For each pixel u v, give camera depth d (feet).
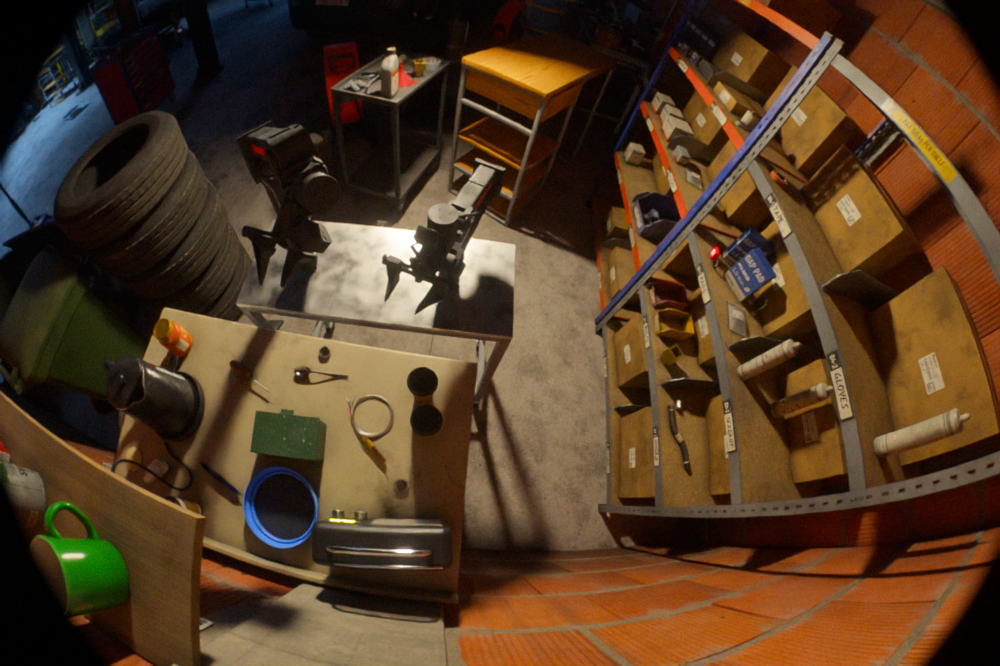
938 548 1.034
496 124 6.626
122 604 0.433
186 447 1.901
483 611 1.950
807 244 2.380
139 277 3.070
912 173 1.955
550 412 5.749
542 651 1.351
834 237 2.502
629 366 5.470
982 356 1.068
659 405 4.234
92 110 6.635
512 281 3.402
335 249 3.139
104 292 3.529
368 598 1.717
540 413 5.705
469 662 1.184
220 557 1.676
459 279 3.283
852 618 0.878
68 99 6.688
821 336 2.044
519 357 6.086
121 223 2.328
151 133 2.467
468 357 5.883
